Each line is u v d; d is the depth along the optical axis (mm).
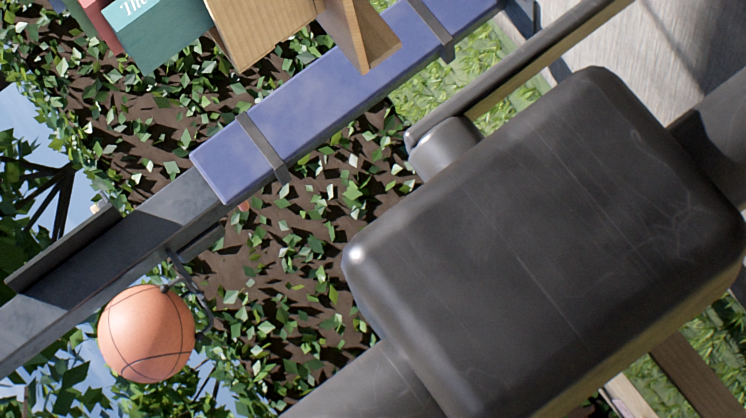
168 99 7455
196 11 1894
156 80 7599
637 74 3915
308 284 7168
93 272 4336
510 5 4476
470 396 578
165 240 4335
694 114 620
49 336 4357
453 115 639
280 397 7029
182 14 1878
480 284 590
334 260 7184
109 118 7534
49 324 4311
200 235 4445
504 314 585
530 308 584
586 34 656
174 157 7462
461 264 593
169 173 7418
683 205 587
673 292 581
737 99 615
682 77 3640
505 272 590
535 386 576
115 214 4335
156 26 1863
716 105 617
